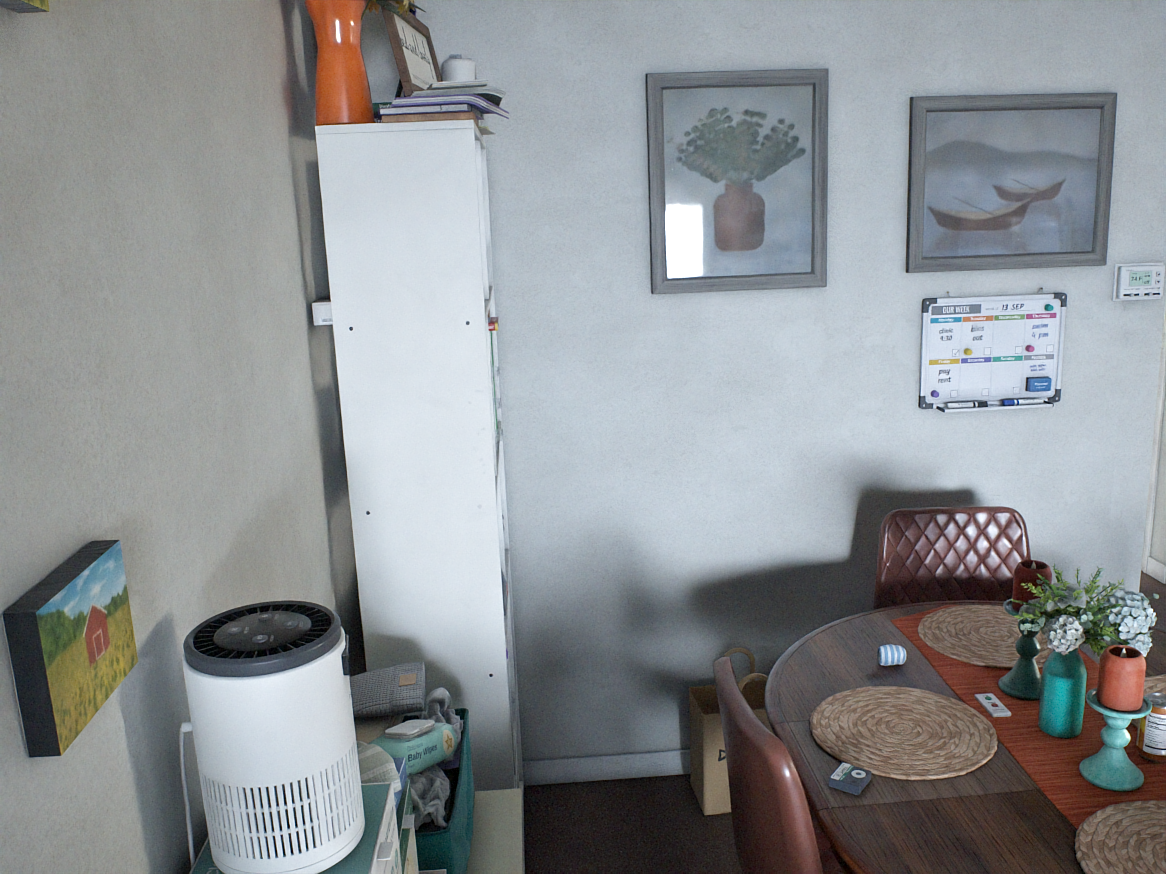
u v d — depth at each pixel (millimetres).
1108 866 1533
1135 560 3163
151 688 1085
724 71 2724
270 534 1625
